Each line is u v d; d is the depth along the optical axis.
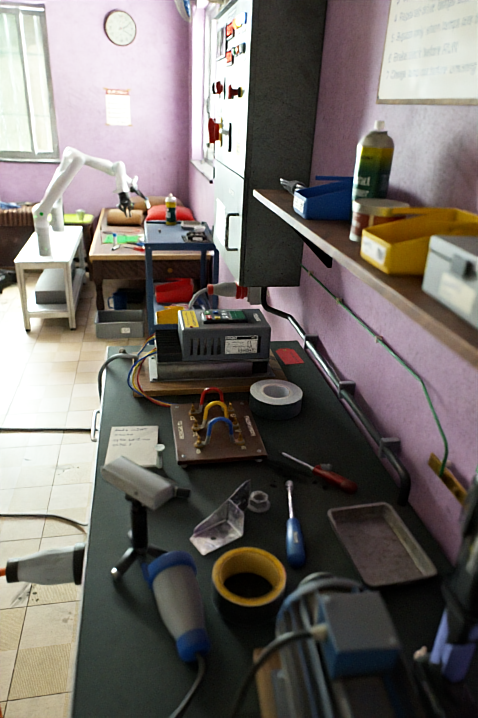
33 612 1.689
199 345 1.373
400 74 1.017
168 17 4.662
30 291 4.469
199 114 4.710
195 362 1.393
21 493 2.192
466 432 0.866
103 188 5.182
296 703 0.573
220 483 1.062
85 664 0.709
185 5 2.649
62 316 3.696
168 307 3.206
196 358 1.388
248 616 0.763
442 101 0.883
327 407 1.353
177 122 5.042
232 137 1.707
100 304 3.820
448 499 0.925
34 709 1.422
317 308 1.573
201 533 0.934
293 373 1.519
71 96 4.794
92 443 2.534
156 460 1.121
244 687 0.578
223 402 1.249
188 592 0.748
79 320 3.933
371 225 0.893
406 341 1.051
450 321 0.581
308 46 1.433
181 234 3.163
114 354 1.579
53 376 3.125
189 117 4.981
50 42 4.589
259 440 1.163
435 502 0.967
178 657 0.724
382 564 0.887
